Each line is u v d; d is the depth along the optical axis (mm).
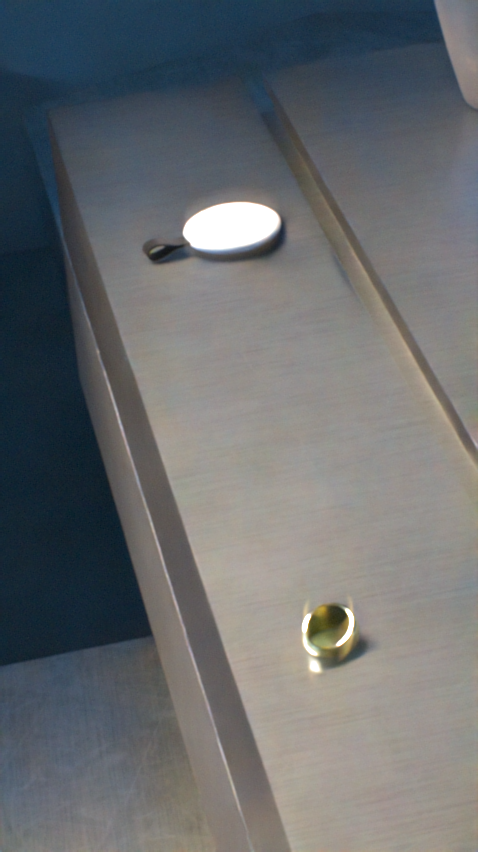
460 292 1156
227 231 1214
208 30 2010
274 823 849
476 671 888
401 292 1162
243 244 1207
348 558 963
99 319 1272
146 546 1196
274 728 870
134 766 1304
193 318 1160
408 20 1855
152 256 1218
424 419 1054
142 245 1238
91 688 1381
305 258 1206
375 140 1326
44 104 1841
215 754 1017
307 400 1079
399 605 931
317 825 820
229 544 981
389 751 852
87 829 1257
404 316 1140
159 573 1147
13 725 1355
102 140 1365
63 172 1352
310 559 965
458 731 858
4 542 1772
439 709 870
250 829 933
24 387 1912
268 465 1033
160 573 1142
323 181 1289
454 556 957
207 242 1211
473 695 876
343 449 1038
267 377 1101
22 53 1986
